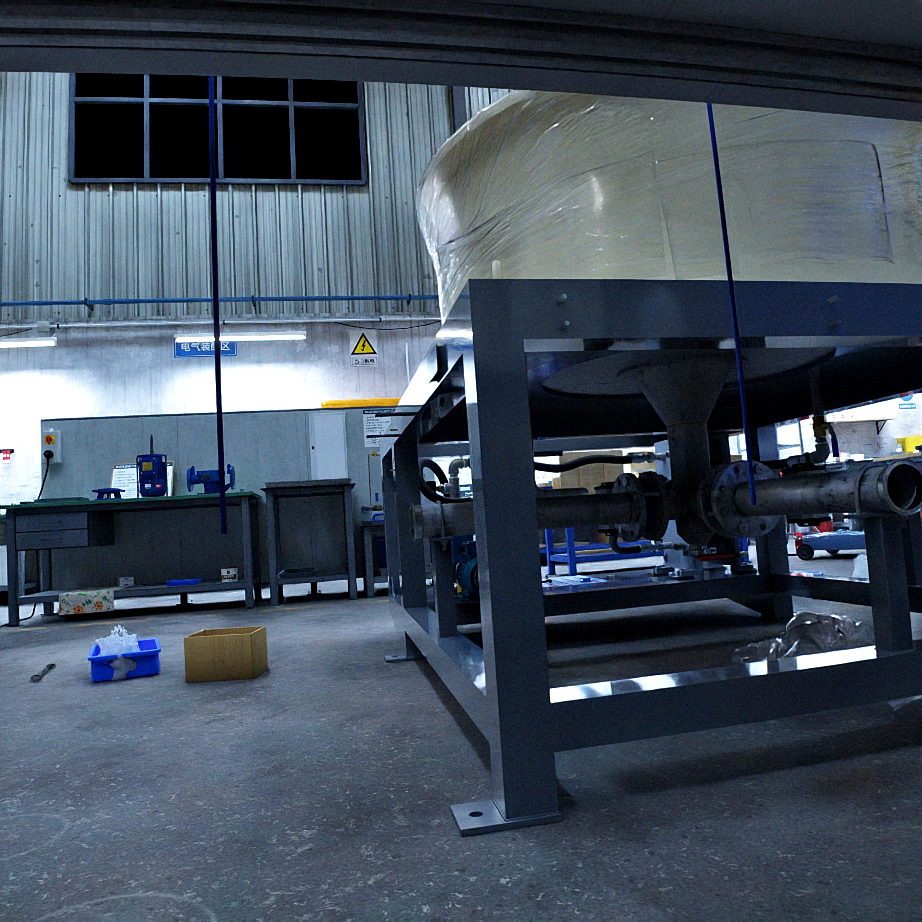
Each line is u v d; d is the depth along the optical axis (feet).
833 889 2.762
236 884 3.166
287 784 4.437
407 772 4.531
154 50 1.649
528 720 3.674
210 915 2.904
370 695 6.691
